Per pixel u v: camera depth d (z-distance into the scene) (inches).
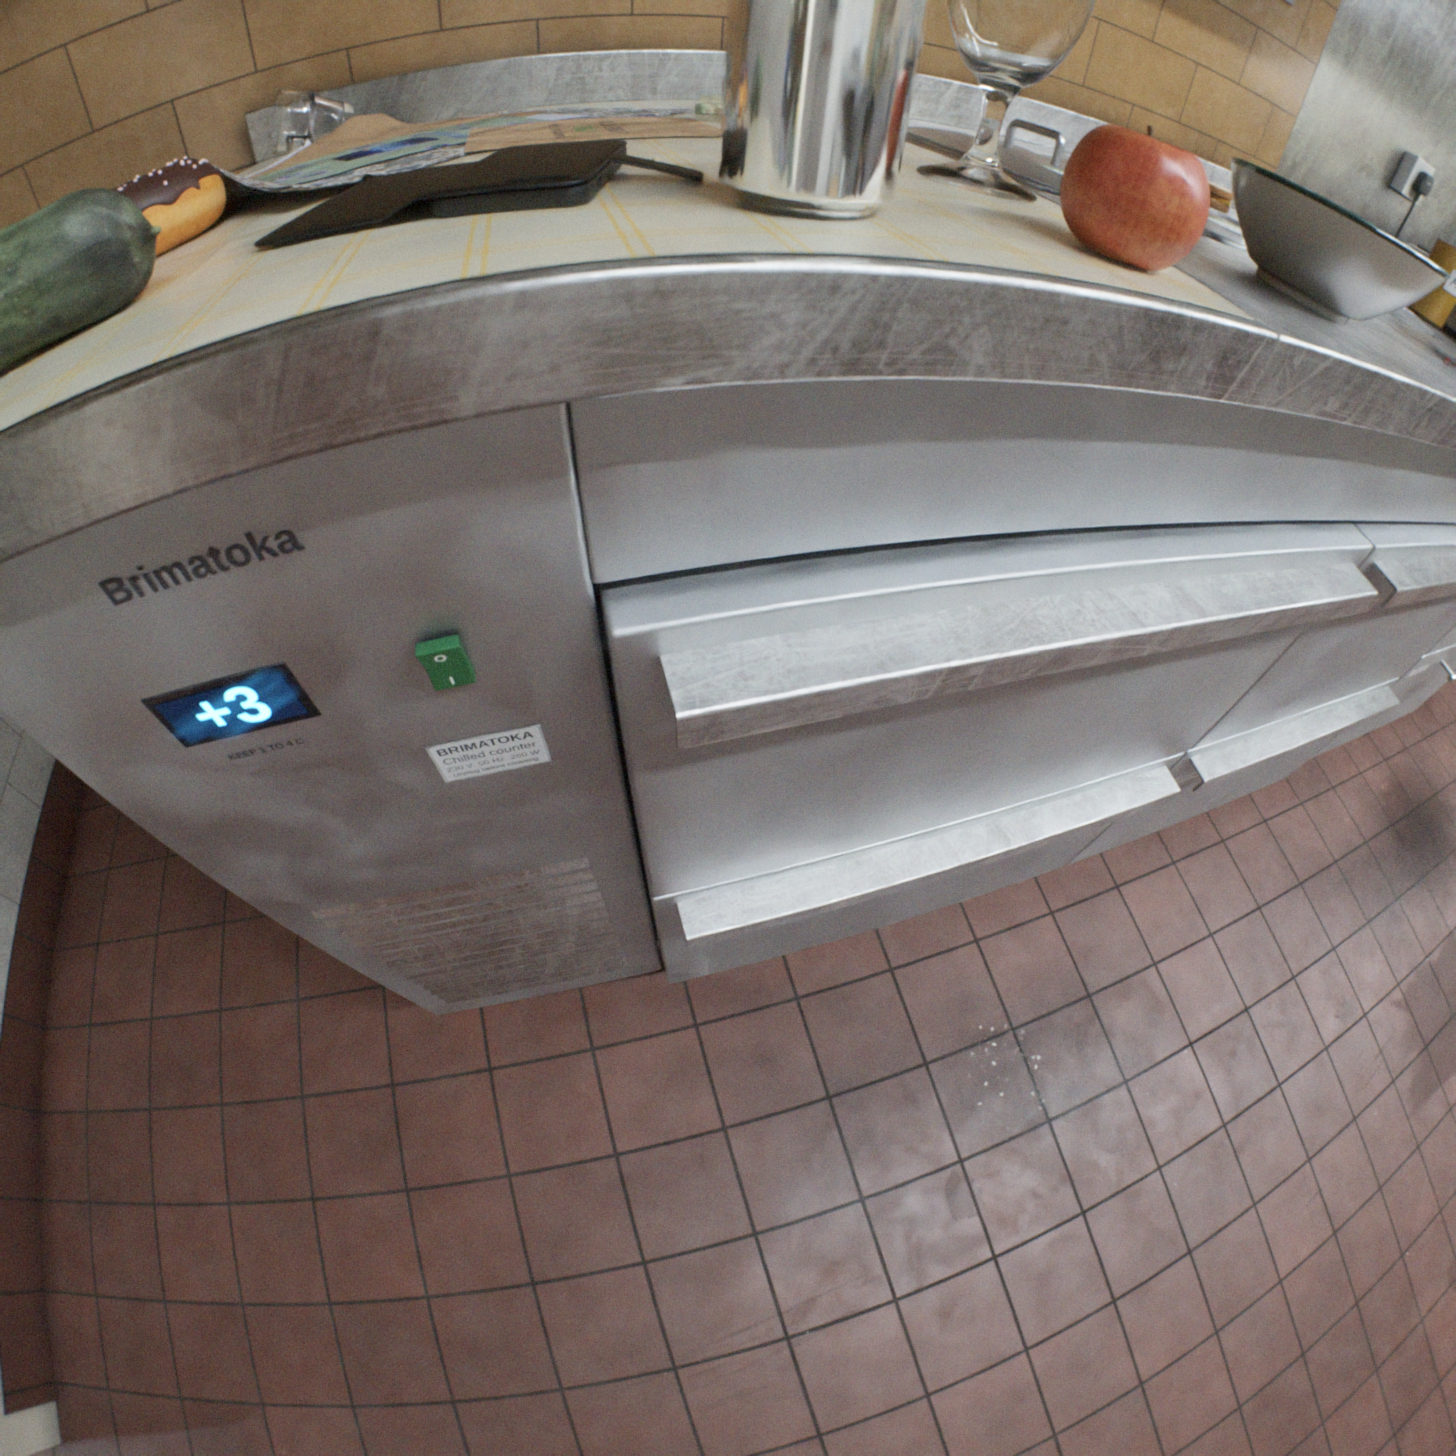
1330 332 9.58
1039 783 22.13
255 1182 26.59
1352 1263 25.13
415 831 15.03
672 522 9.89
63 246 4.65
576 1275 26.61
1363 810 45.35
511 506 8.76
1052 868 35.08
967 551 12.18
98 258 5.12
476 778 13.97
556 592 10.37
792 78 5.62
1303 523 14.94
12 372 5.38
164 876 35.74
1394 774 48.02
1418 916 39.52
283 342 5.13
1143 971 37.23
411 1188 28.05
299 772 11.93
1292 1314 23.97
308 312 5.22
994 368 7.89
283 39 13.70
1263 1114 31.62
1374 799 46.13
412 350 5.77
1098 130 6.91
